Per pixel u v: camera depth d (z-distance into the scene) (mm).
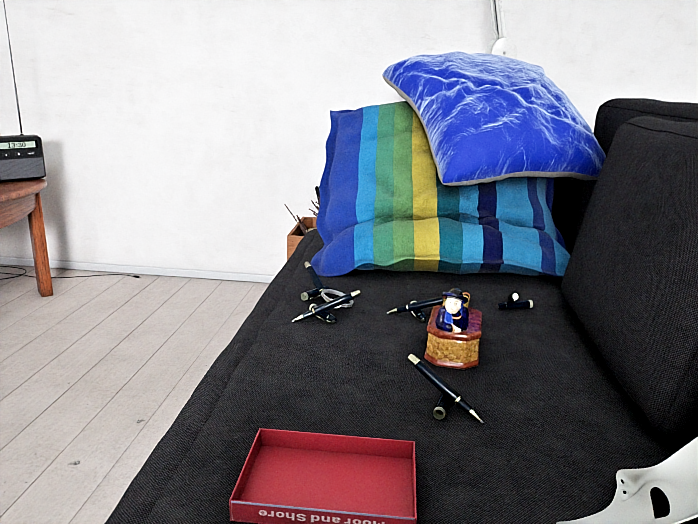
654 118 1032
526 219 1439
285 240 2496
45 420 1512
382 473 685
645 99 1483
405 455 712
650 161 909
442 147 1396
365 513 588
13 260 2651
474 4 2140
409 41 2202
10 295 2316
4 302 2247
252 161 2407
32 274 2555
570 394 879
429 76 1504
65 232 2596
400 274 1384
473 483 676
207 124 2380
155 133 2415
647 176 904
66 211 2564
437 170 1415
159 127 2406
